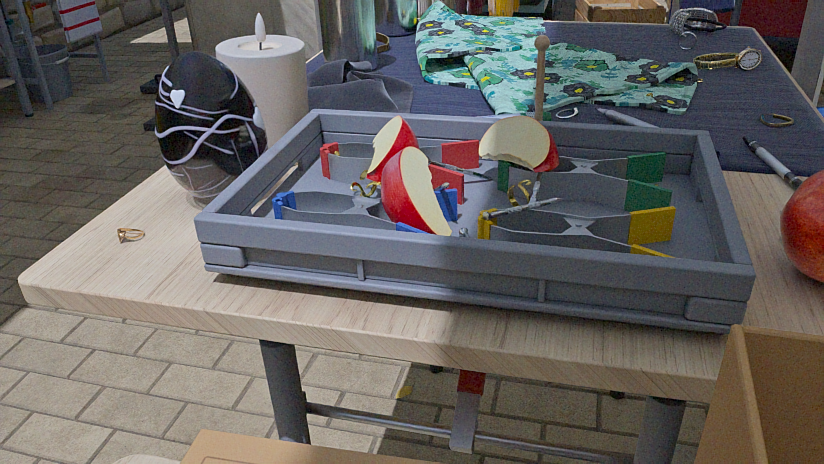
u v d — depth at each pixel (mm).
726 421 152
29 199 2176
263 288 426
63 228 1988
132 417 1298
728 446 147
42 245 1904
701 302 345
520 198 484
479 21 1022
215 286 430
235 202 437
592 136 510
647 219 414
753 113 654
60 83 3066
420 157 446
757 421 132
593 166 480
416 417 1269
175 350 1471
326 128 567
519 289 376
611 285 354
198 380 1383
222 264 420
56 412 1315
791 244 389
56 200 2159
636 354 356
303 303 410
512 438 507
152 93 3114
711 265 338
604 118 657
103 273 449
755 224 469
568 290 368
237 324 407
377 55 891
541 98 538
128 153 2483
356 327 387
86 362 1446
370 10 788
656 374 345
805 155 564
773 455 173
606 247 389
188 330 1532
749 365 147
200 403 1330
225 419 1284
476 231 445
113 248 478
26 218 2062
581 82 723
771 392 163
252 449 217
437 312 396
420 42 870
